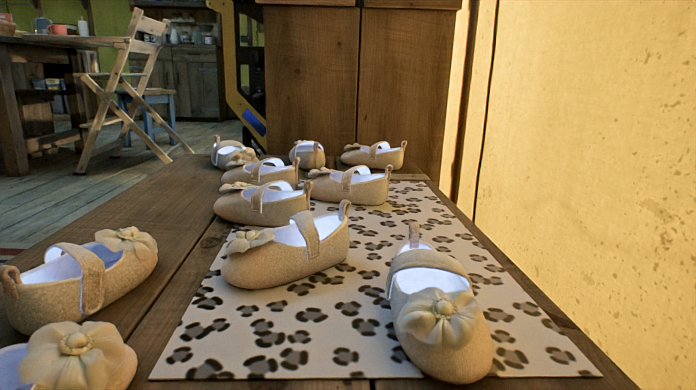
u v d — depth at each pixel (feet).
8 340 0.806
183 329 0.845
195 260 1.161
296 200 1.367
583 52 1.738
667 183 1.296
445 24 2.676
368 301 0.966
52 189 6.731
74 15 15.856
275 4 2.606
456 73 3.487
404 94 2.798
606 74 1.592
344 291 1.008
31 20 15.882
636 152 1.429
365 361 0.765
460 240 1.337
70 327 0.666
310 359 0.767
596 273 1.629
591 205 1.668
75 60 8.950
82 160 7.563
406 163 2.489
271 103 2.794
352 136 2.871
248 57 5.917
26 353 0.614
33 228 5.115
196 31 15.915
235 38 5.919
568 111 1.840
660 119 1.328
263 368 0.740
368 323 0.881
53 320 0.807
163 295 0.979
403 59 2.732
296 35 2.674
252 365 0.747
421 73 2.761
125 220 1.449
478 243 1.317
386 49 2.712
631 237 1.444
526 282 1.086
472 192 3.041
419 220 1.510
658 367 1.315
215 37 15.993
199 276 1.073
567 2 1.861
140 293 0.985
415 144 2.898
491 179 2.687
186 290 1.004
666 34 1.311
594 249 1.644
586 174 1.704
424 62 2.741
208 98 15.270
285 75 2.744
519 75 2.314
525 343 0.829
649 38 1.381
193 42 14.912
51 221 5.358
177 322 0.877
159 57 14.820
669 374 1.273
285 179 1.741
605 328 1.569
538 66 2.109
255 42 16.284
